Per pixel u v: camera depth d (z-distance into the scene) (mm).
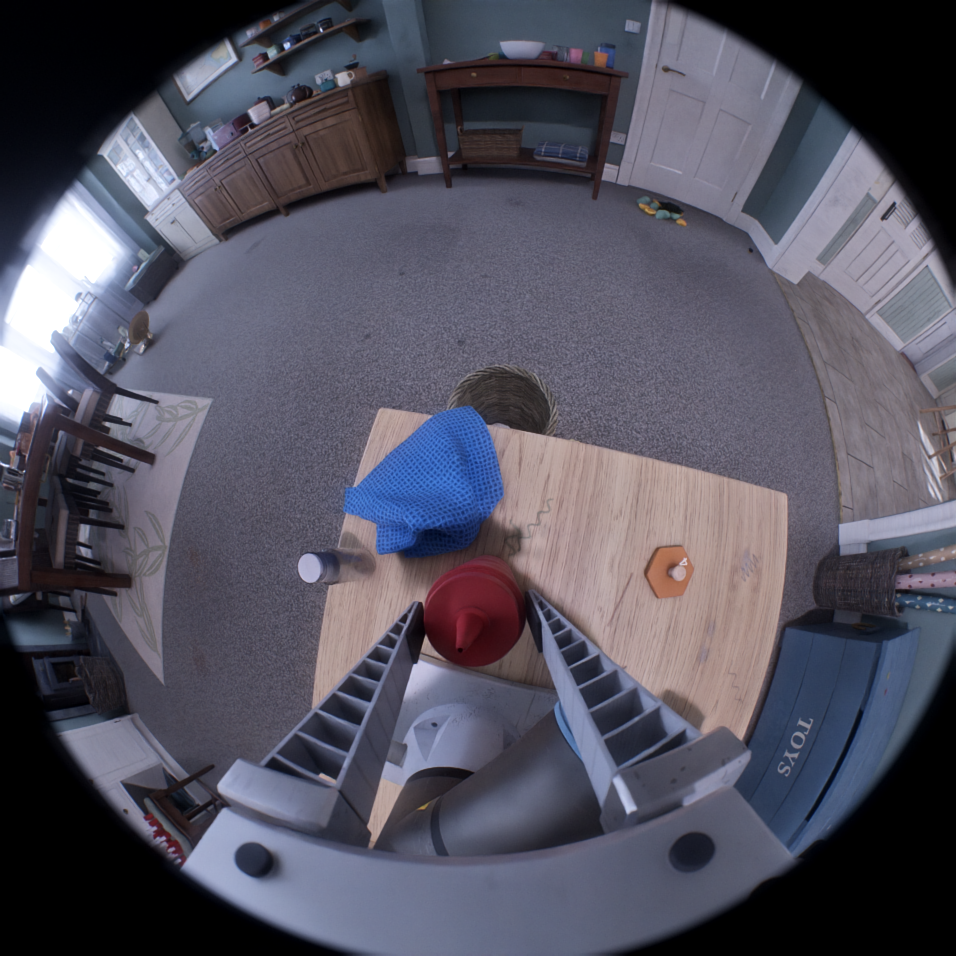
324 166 1151
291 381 1005
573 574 280
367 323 1048
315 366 1012
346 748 55
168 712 608
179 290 1559
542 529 294
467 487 280
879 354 902
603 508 295
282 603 777
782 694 472
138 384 1233
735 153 724
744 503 281
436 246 1168
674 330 957
